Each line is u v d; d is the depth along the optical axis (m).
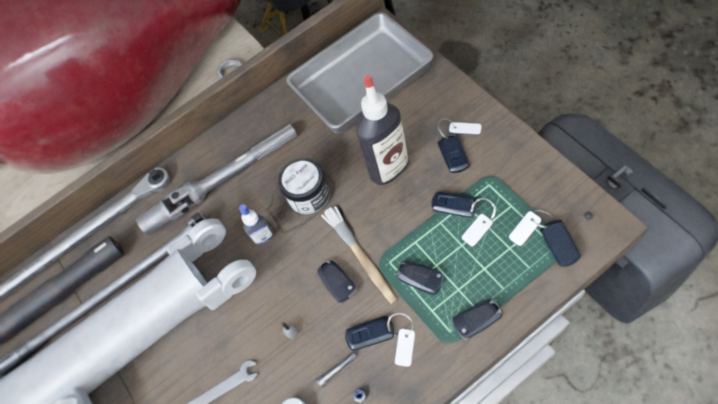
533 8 2.248
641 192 1.431
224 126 1.110
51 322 0.986
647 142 1.924
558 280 0.879
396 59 1.110
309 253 0.965
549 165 0.964
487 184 0.964
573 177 0.948
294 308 0.927
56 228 1.045
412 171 1.001
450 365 0.850
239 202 1.030
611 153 1.492
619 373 1.629
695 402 1.565
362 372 0.866
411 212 0.968
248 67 1.071
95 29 1.040
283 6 1.456
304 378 0.876
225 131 1.104
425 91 1.070
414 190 0.985
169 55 1.178
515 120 1.013
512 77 2.123
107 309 0.886
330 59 1.123
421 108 1.055
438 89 1.067
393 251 0.939
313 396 0.862
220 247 0.997
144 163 1.070
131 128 1.202
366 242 0.957
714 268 1.711
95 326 0.875
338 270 0.927
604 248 0.888
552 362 1.671
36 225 1.013
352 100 1.084
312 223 0.988
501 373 1.044
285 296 0.939
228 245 0.996
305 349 0.895
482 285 0.891
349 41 1.123
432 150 1.013
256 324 0.926
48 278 1.026
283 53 1.097
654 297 1.463
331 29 1.131
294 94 1.116
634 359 1.638
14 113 1.018
